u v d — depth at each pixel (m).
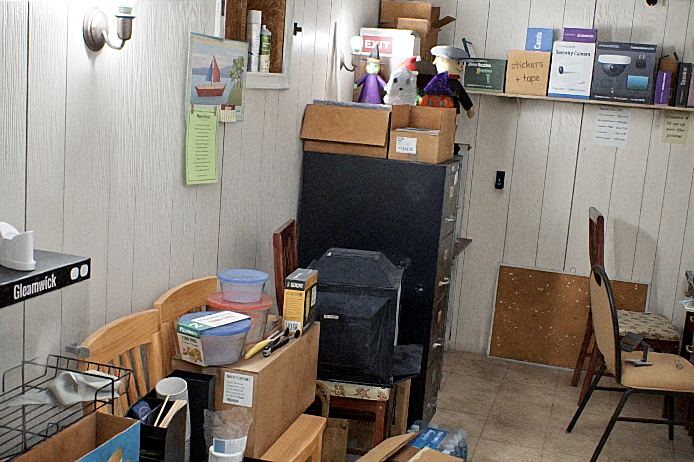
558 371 5.475
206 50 3.097
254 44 3.635
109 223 2.671
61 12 2.316
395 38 4.818
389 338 3.516
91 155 2.533
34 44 2.226
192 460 2.749
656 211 5.277
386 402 3.903
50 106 2.321
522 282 5.545
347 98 4.867
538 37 5.247
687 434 4.603
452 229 4.425
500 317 5.593
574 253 5.449
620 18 5.179
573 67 5.071
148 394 2.593
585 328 5.453
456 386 5.062
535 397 4.981
